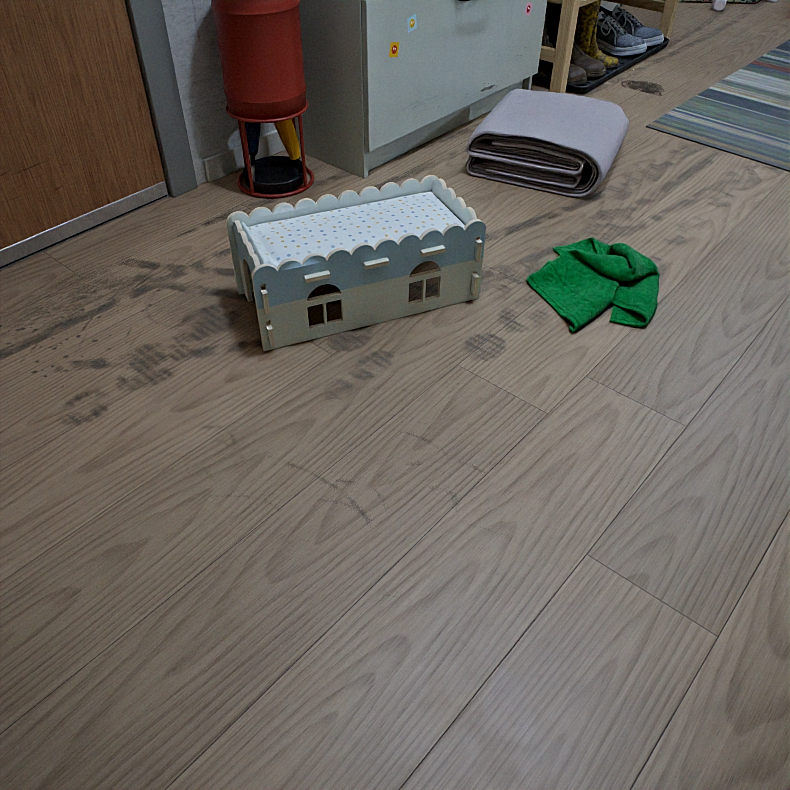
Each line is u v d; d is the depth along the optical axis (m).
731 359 1.289
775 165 1.879
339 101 1.730
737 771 0.769
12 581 0.943
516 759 0.780
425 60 1.757
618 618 0.907
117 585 0.940
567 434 1.148
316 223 1.317
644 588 0.939
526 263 1.523
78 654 0.868
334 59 1.668
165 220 1.657
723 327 1.359
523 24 2.008
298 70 1.583
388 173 1.838
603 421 1.170
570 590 0.937
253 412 1.183
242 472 1.087
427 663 0.862
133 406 1.193
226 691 0.835
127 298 1.424
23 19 1.309
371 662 0.863
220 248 1.565
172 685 0.840
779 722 0.808
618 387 1.232
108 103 1.512
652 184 1.800
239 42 1.492
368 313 1.338
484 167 1.821
